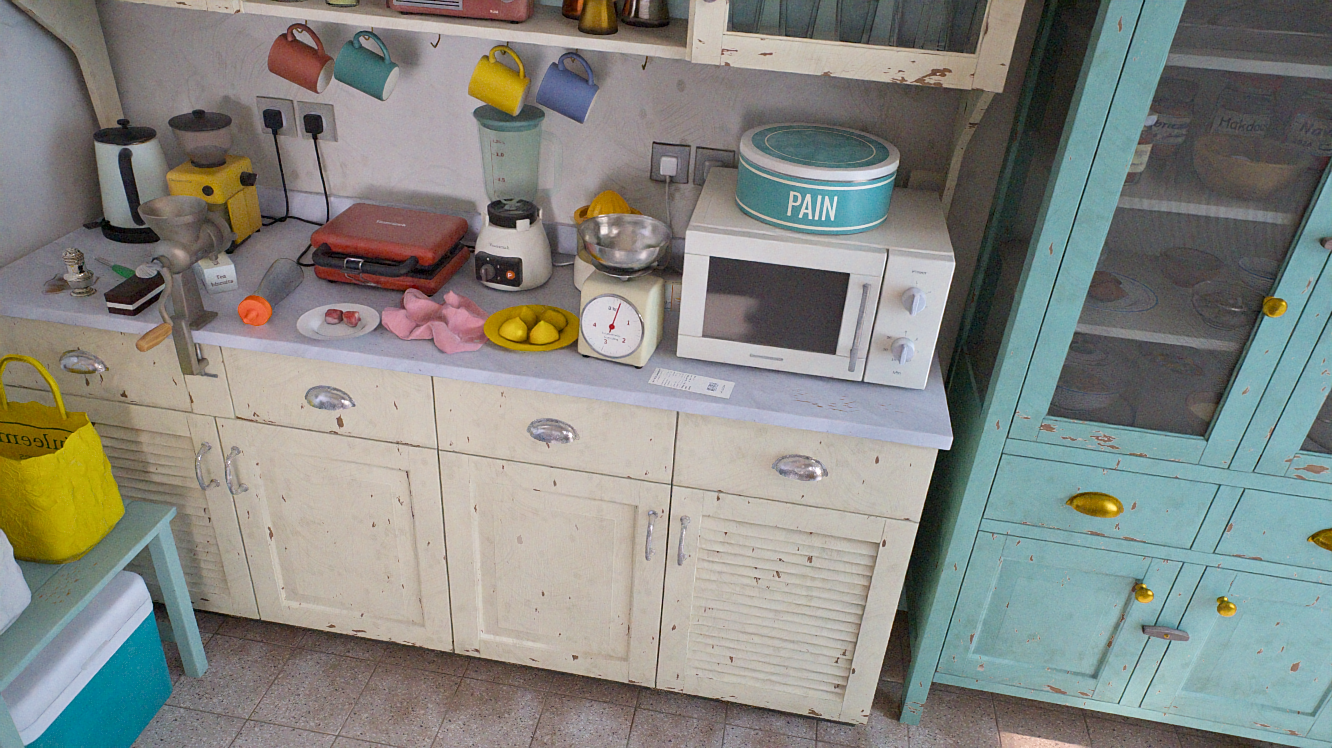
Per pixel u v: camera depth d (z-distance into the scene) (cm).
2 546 157.5
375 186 214.5
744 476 172.6
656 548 185.2
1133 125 140.8
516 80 169.5
